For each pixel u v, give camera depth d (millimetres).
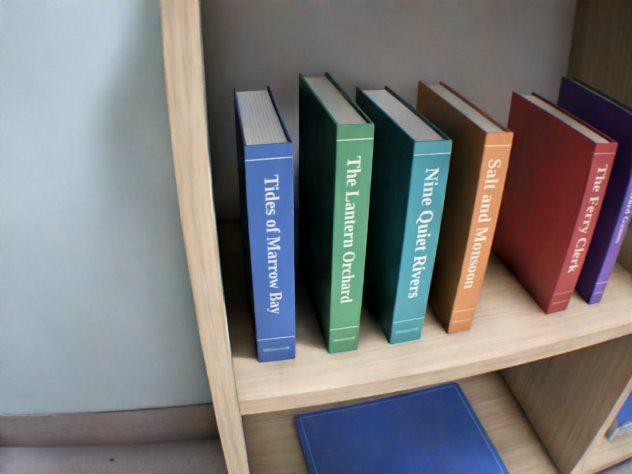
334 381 423
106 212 613
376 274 477
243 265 561
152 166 595
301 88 446
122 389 782
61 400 772
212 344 364
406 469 712
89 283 663
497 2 550
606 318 481
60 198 589
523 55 594
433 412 805
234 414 411
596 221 477
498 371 893
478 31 567
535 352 455
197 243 316
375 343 461
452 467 711
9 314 661
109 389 777
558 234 458
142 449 851
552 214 464
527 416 799
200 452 856
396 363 440
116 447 849
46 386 749
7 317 663
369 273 499
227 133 579
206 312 347
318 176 414
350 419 797
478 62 589
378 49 559
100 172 584
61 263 637
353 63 563
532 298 513
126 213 620
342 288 412
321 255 436
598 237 476
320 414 806
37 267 632
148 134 573
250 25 517
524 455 731
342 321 432
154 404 814
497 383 869
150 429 842
